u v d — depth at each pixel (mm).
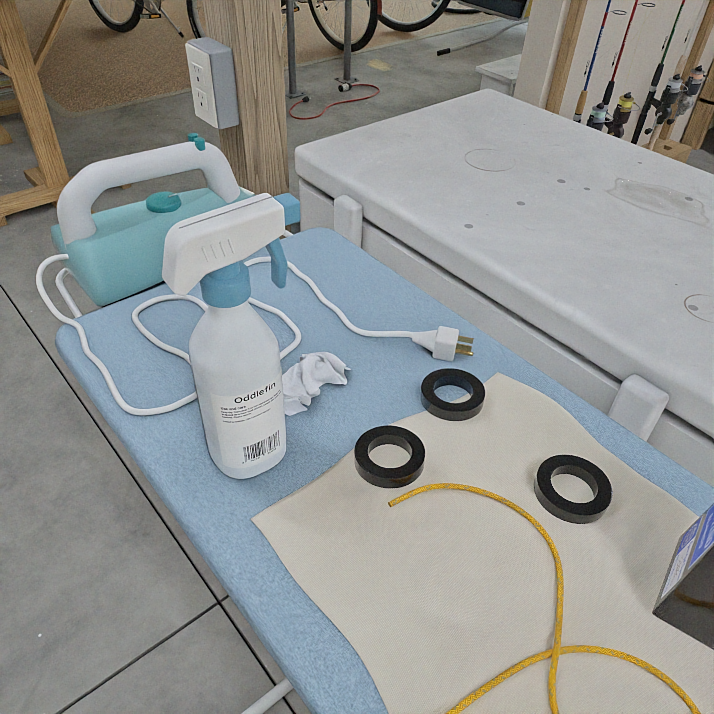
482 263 854
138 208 748
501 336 882
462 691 412
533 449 565
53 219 2507
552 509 510
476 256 860
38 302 2112
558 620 443
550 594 464
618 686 418
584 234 904
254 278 748
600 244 885
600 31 2130
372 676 417
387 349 661
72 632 1305
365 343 667
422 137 1138
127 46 4111
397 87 3737
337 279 752
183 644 1293
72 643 1289
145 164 701
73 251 690
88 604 1349
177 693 1224
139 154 702
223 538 490
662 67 2514
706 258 866
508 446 567
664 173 1058
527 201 972
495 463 552
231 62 984
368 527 500
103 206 2596
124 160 691
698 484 543
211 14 981
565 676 421
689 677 424
